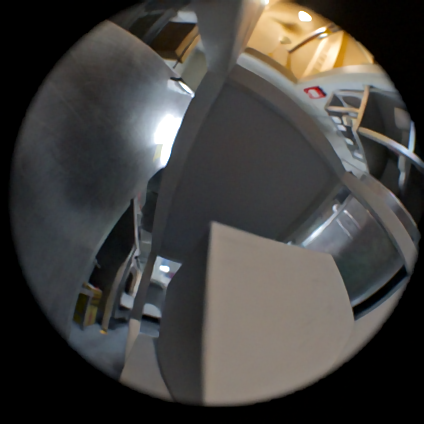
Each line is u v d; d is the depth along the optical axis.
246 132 0.276
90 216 0.234
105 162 0.249
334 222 0.670
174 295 0.160
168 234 0.511
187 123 0.227
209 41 0.060
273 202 0.401
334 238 0.619
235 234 0.131
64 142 0.078
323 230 0.756
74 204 0.155
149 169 0.663
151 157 0.613
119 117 0.216
